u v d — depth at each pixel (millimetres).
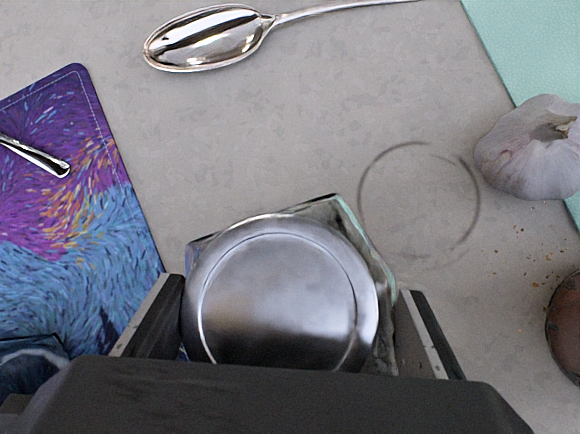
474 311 260
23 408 104
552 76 274
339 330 150
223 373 101
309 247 156
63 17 333
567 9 279
